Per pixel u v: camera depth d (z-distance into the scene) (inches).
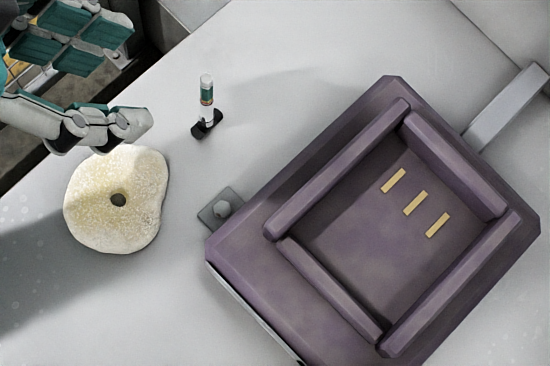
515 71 21.70
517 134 21.23
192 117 20.41
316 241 17.93
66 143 13.36
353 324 17.18
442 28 21.79
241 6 21.32
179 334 19.03
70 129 13.15
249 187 20.11
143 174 19.44
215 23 21.12
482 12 21.09
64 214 18.99
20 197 19.44
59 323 18.79
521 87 20.47
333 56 21.23
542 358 19.78
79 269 19.16
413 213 18.32
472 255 17.09
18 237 19.19
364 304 17.69
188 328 19.09
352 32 21.46
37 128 12.91
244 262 17.65
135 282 19.23
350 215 18.16
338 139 18.58
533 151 21.16
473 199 17.83
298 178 18.25
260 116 20.60
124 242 18.98
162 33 54.09
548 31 19.38
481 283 18.08
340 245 17.96
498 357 19.67
